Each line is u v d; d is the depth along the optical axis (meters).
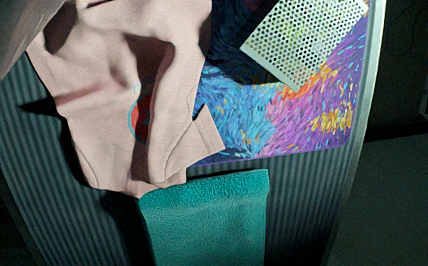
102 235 0.534
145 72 0.399
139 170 0.473
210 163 0.492
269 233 0.604
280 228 0.602
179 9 0.361
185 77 0.409
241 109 0.455
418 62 1.438
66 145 0.437
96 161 0.451
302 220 0.603
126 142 0.446
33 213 0.486
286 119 0.476
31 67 0.372
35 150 0.431
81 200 0.489
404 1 1.254
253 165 0.512
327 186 0.569
